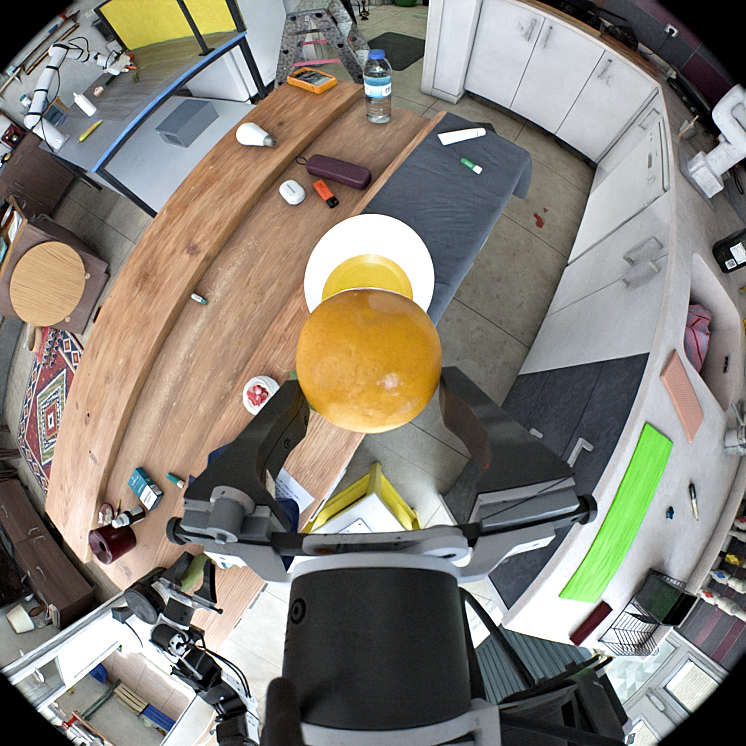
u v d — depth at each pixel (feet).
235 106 4.230
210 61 2.470
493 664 2.898
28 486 4.692
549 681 0.289
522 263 4.435
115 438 1.746
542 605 1.300
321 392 0.452
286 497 1.633
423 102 4.819
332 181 1.898
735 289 1.341
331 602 0.204
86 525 1.689
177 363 1.853
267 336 1.711
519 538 0.286
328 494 2.207
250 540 0.323
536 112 4.074
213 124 4.213
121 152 4.391
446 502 3.756
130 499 1.800
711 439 1.284
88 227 5.103
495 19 2.435
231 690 1.053
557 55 2.519
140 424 1.838
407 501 4.252
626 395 1.629
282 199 1.907
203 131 4.208
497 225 4.508
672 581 1.198
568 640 1.246
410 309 0.470
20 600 2.322
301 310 1.712
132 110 2.297
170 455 1.807
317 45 4.406
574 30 1.793
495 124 4.698
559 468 0.324
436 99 4.816
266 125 1.864
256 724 0.885
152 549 1.760
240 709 1.004
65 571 3.749
